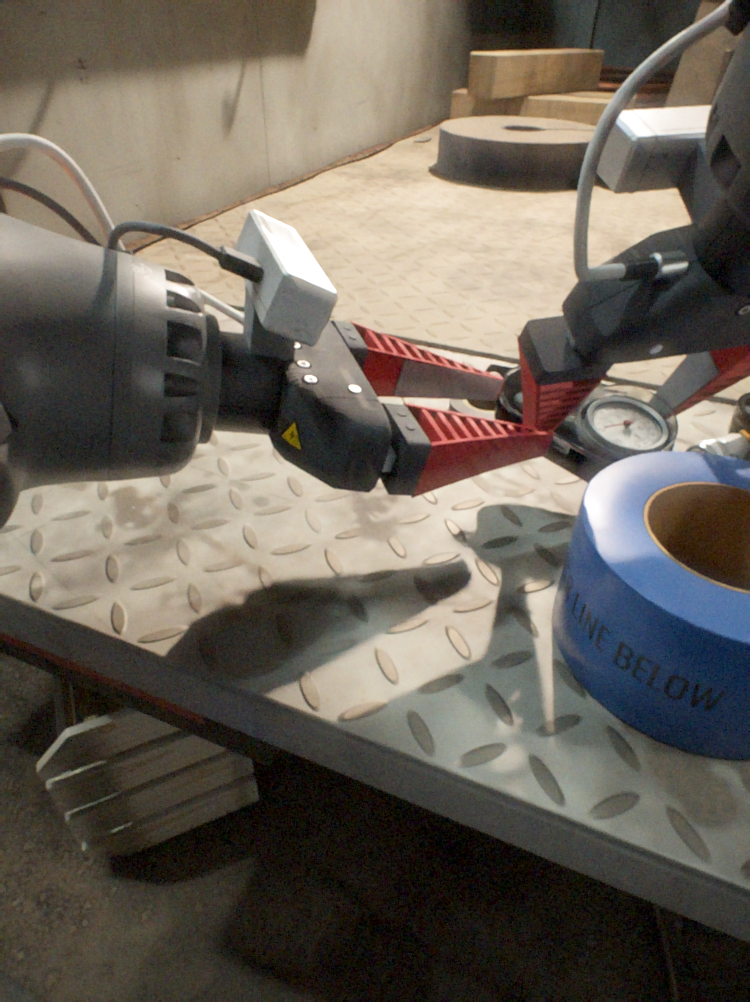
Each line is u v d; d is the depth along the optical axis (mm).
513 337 658
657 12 2218
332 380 302
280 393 305
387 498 440
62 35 705
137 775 936
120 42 777
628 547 289
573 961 956
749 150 210
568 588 322
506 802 283
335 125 1302
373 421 286
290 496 440
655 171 282
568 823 275
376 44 1375
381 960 952
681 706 279
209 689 330
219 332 291
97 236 820
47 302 239
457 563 391
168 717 755
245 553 394
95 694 1253
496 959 957
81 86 743
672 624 260
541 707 311
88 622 348
